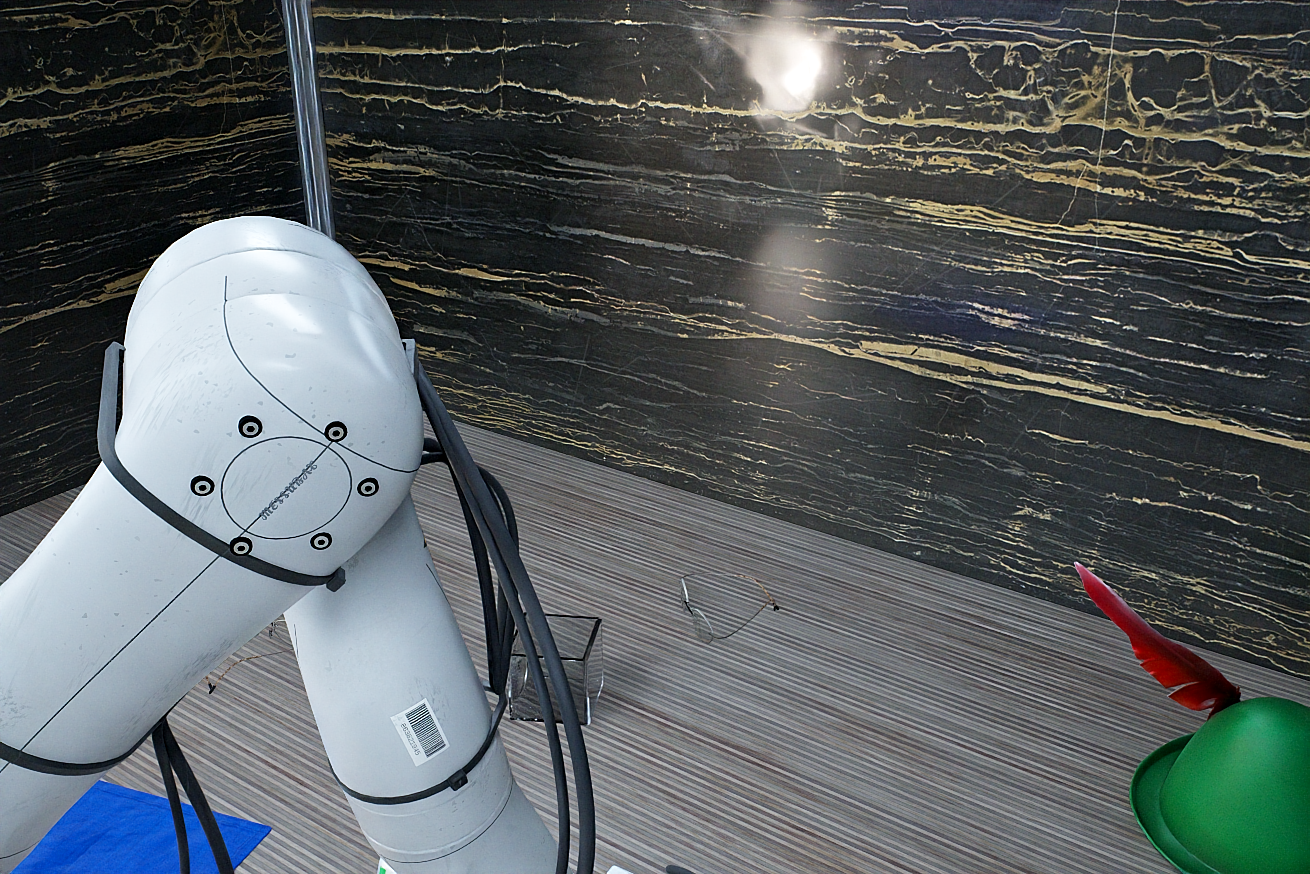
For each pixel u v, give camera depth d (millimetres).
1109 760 1203
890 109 1382
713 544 1596
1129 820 1127
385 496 409
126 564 392
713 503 1700
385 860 564
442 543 1603
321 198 1945
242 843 1106
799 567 1542
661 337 1672
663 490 1737
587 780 434
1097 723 1256
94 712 421
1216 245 1232
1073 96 1265
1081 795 1158
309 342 379
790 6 1411
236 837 1113
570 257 1718
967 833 1113
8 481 1675
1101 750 1217
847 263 1475
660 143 1572
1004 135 1318
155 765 1205
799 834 1113
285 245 423
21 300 1633
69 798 449
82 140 1649
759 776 1185
